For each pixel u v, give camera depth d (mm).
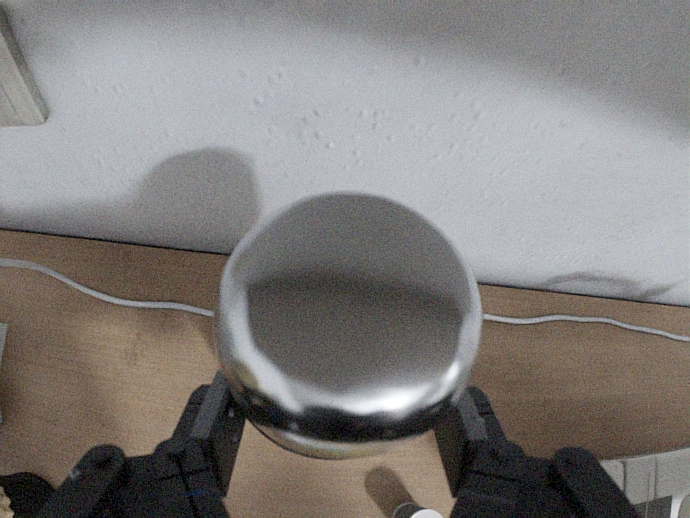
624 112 175
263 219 101
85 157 231
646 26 129
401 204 105
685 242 282
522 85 172
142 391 301
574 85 166
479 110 189
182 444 100
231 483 289
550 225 280
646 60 144
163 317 323
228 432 122
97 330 310
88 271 324
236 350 88
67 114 194
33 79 166
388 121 202
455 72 170
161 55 163
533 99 178
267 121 205
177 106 194
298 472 300
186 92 186
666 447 348
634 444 345
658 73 149
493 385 346
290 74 176
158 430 293
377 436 87
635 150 199
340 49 163
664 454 271
